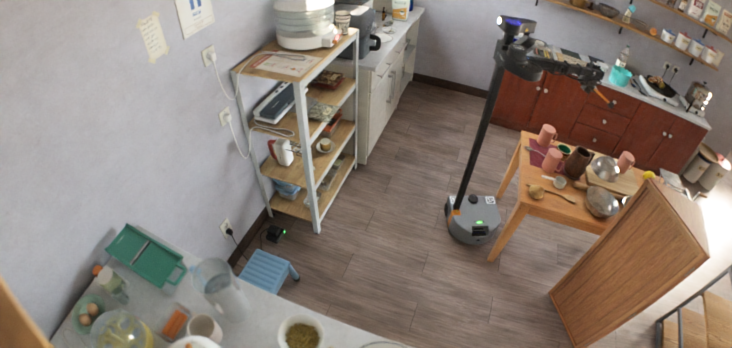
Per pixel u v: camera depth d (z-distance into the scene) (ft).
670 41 6.635
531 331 5.597
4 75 1.704
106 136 3.025
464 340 5.543
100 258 3.249
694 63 6.972
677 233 3.154
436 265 6.662
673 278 3.172
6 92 1.769
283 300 3.220
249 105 5.590
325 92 6.357
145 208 3.875
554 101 8.551
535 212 5.342
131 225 3.683
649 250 3.635
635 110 7.555
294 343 2.826
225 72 4.709
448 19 9.778
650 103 7.162
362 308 5.988
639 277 3.812
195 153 4.605
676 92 7.130
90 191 2.967
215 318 3.022
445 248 6.952
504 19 4.163
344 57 6.762
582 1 7.200
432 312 5.944
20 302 2.170
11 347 0.719
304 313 3.135
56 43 2.112
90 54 2.521
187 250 4.937
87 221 2.990
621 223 4.173
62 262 2.703
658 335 5.121
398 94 9.864
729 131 7.482
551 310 5.878
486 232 6.807
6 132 1.862
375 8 9.097
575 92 8.089
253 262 5.775
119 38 2.792
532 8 8.473
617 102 7.678
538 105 8.852
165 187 4.165
